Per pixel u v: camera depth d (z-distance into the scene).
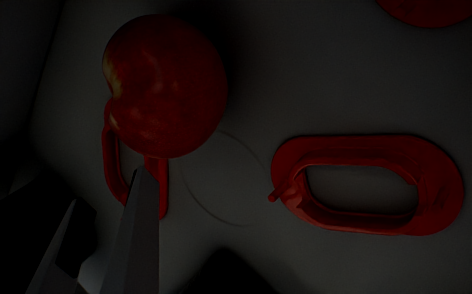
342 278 0.285
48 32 0.318
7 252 0.362
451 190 0.216
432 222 0.230
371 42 0.209
